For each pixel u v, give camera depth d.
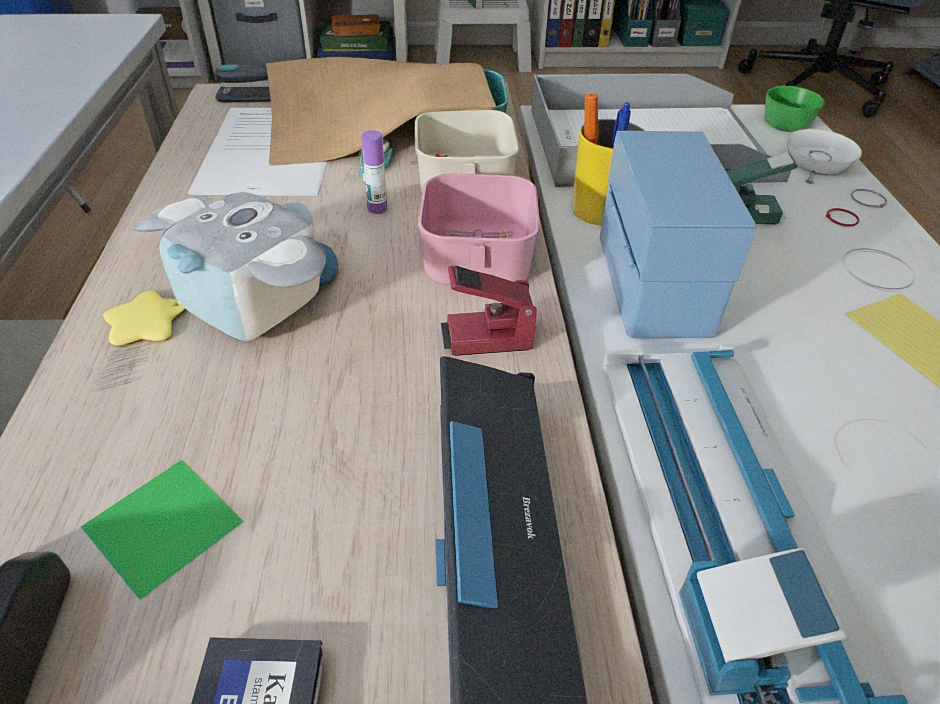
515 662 0.344
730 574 0.411
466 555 0.374
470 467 0.420
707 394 0.563
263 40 2.736
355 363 0.581
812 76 2.978
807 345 0.636
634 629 0.420
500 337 0.583
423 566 0.448
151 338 0.592
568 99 0.971
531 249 0.638
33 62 0.894
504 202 0.716
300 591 0.434
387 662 0.403
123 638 0.410
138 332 0.592
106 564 0.445
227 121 0.896
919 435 0.560
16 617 0.375
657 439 0.548
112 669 0.397
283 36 2.730
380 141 0.694
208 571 0.443
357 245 0.704
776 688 0.401
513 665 0.343
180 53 2.775
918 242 0.761
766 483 0.495
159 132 1.108
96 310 0.625
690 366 0.591
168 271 0.578
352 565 0.448
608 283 0.698
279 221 0.575
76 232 2.041
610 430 0.559
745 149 0.815
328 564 0.448
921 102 2.809
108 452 0.510
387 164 0.816
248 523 0.469
